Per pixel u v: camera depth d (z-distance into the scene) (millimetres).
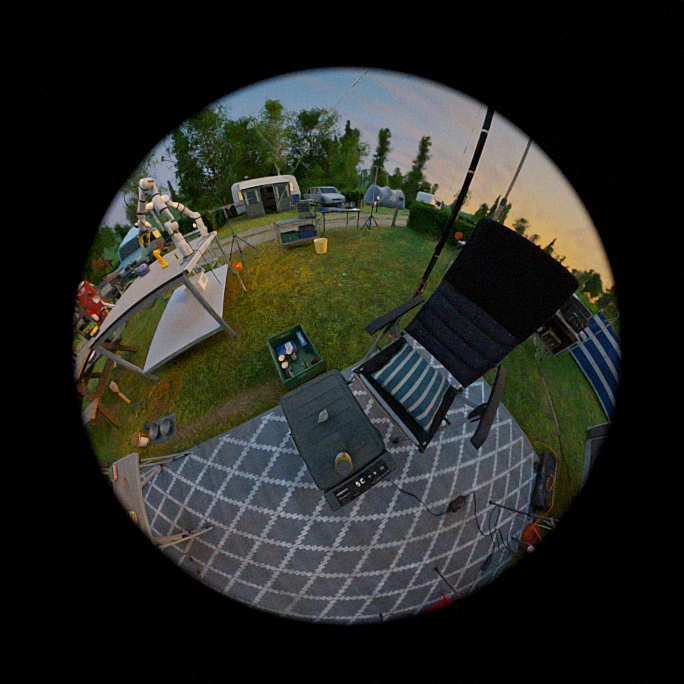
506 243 341
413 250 2945
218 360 1149
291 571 329
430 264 1309
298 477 712
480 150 349
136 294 526
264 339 1313
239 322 1435
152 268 858
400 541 475
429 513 568
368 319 1491
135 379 869
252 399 979
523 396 995
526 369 1200
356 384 1098
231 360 1156
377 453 497
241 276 2049
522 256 311
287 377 1101
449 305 639
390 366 598
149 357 844
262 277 1992
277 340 1162
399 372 567
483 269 458
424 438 469
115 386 707
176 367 1053
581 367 1103
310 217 2253
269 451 787
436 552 388
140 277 747
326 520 568
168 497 400
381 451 502
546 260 239
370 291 1808
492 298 468
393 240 3304
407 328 835
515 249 322
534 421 825
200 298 821
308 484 693
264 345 1258
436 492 647
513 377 1122
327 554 430
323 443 516
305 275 2010
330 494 405
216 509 487
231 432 818
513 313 411
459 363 645
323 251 2459
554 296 254
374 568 368
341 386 659
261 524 501
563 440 600
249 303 1626
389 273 2151
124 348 862
